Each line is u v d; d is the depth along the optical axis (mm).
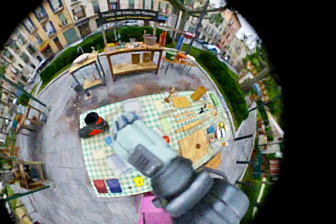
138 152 95
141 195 650
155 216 460
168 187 56
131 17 453
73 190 1008
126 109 687
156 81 1675
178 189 53
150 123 655
